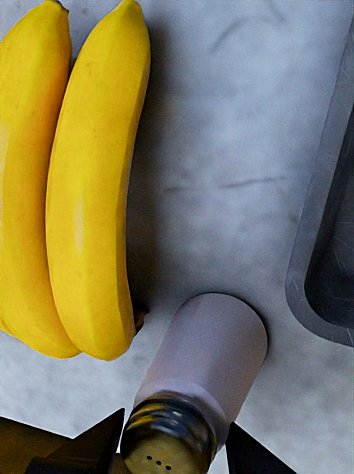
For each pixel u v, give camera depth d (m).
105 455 0.195
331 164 0.208
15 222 0.222
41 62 0.214
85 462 0.181
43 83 0.217
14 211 0.220
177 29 0.257
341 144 0.205
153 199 0.292
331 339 0.233
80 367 0.350
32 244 0.230
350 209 0.256
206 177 0.278
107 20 0.222
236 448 0.216
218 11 0.249
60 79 0.225
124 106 0.213
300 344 0.294
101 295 0.220
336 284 0.255
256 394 0.314
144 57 0.221
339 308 0.241
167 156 0.281
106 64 0.212
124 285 0.231
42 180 0.229
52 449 1.511
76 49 0.277
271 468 0.194
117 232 0.216
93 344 0.235
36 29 0.216
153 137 0.280
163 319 0.317
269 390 0.311
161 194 0.290
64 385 0.360
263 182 0.270
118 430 0.221
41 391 0.368
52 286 0.224
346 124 0.201
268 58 0.249
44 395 0.369
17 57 0.212
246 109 0.260
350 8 0.232
